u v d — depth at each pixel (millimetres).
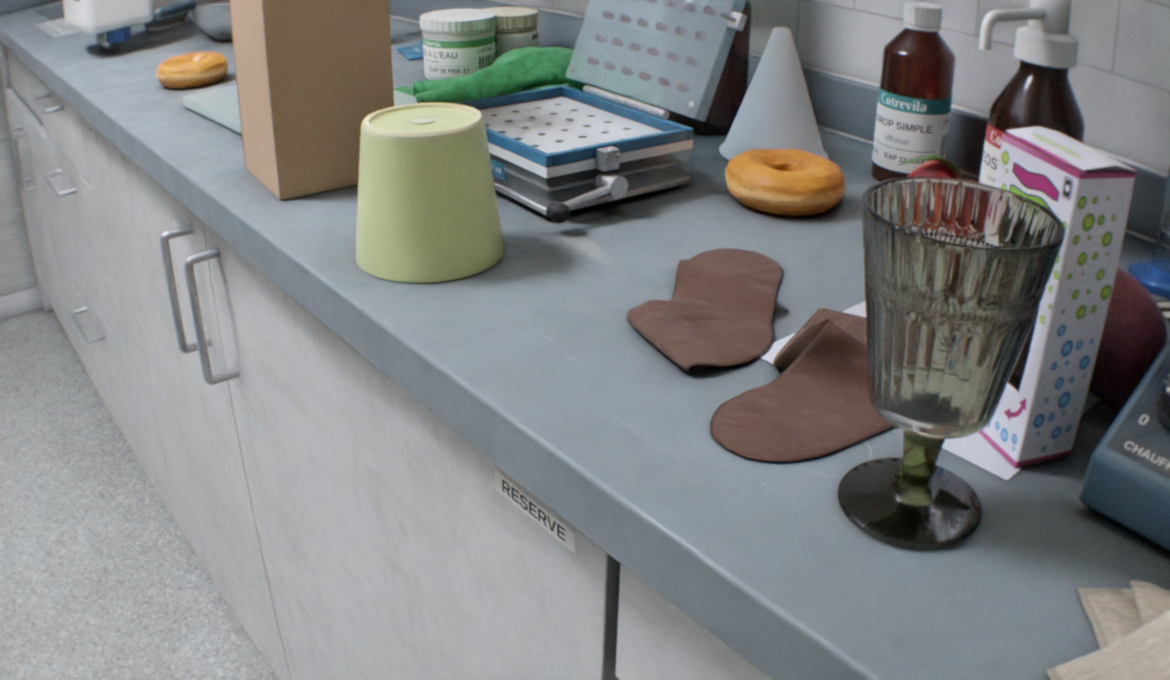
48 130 1838
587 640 595
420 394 622
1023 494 469
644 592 528
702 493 477
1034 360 463
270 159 854
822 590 413
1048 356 457
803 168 841
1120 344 501
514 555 640
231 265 969
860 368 545
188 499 1542
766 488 480
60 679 1485
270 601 1268
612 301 669
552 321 642
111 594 1688
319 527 975
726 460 502
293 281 754
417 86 1108
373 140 671
